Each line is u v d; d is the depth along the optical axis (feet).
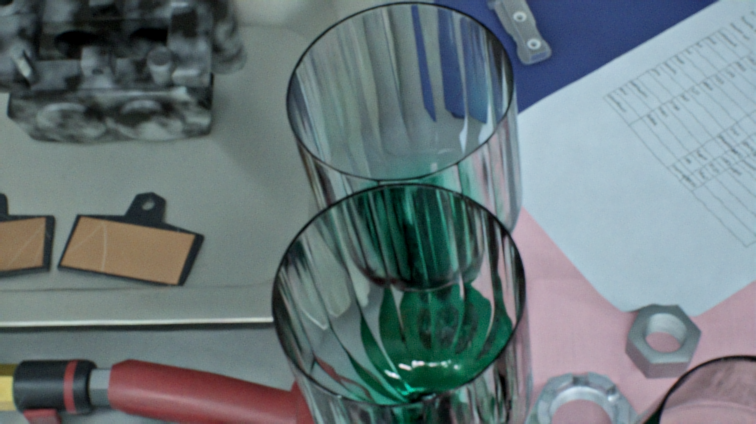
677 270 2.051
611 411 1.891
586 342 1.994
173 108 2.179
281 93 2.319
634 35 2.323
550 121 2.227
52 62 2.186
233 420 1.901
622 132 2.206
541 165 2.190
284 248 2.128
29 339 2.084
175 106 2.174
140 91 2.145
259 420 1.896
